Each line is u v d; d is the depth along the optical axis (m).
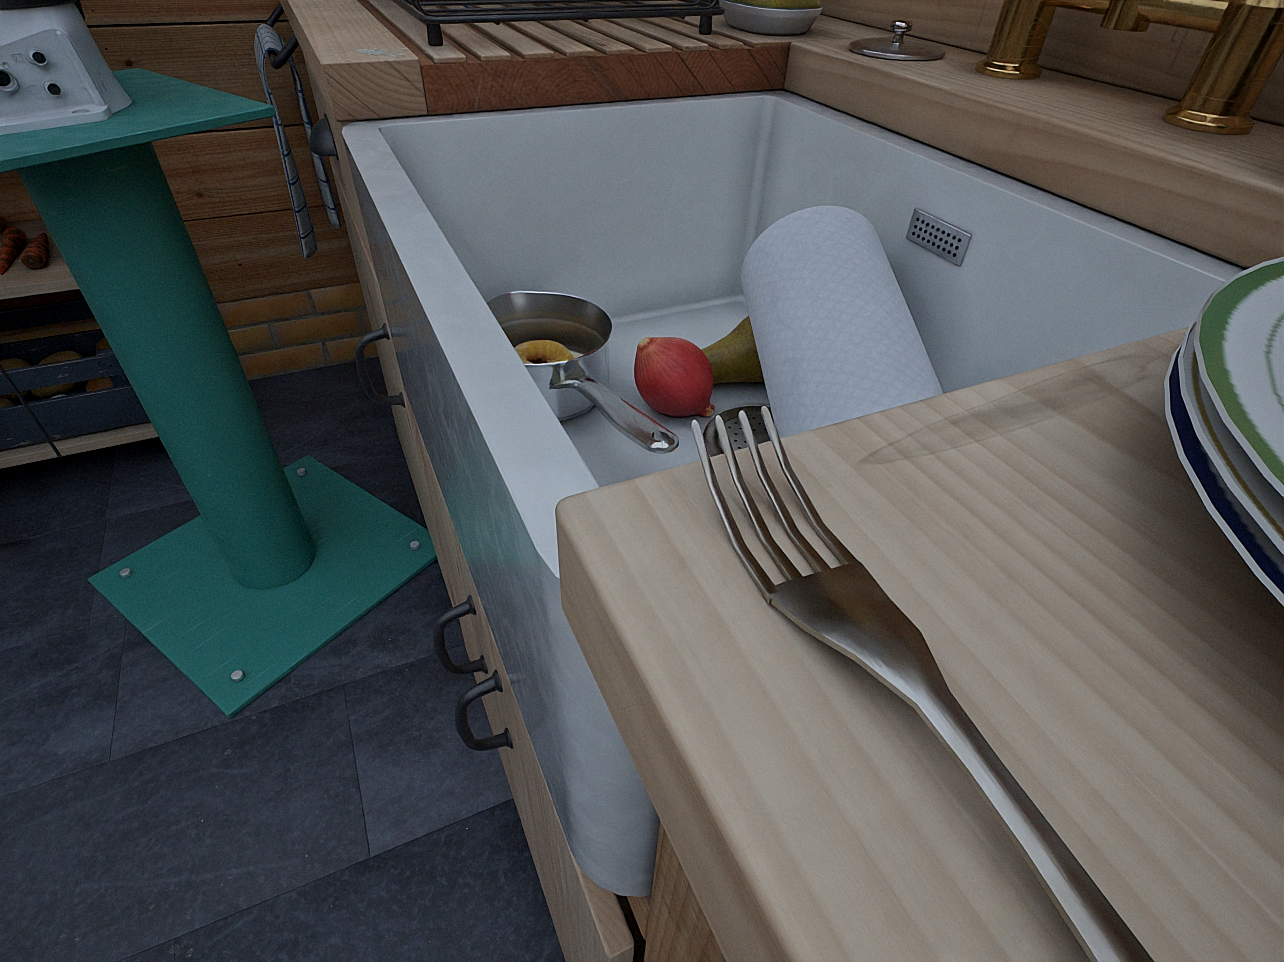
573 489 0.240
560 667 0.248
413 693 1.156
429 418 0.503
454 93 0.607
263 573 1.270
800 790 0.116
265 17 1.410
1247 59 0.440
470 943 0.886
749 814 0.113
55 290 1.246
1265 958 0.099
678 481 0.176
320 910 0.909
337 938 0.886
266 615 1.252
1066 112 0.498
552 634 0.241
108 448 1.619
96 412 1.422
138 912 0.901
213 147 1.505
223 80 1.443
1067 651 0.139
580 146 0.665
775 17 0.702
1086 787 0.118
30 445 1.415
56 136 0.736
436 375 0.370
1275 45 0.434
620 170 0.696
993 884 0.106
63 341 1.570
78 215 0.837
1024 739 0.124
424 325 0.358
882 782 0.118
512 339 0.715
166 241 0.909
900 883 0.106
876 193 0.616
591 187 0.694
